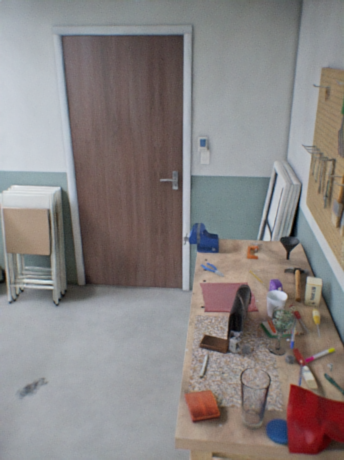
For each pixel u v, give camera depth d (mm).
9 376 2776
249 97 3126
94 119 3307
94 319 3370
